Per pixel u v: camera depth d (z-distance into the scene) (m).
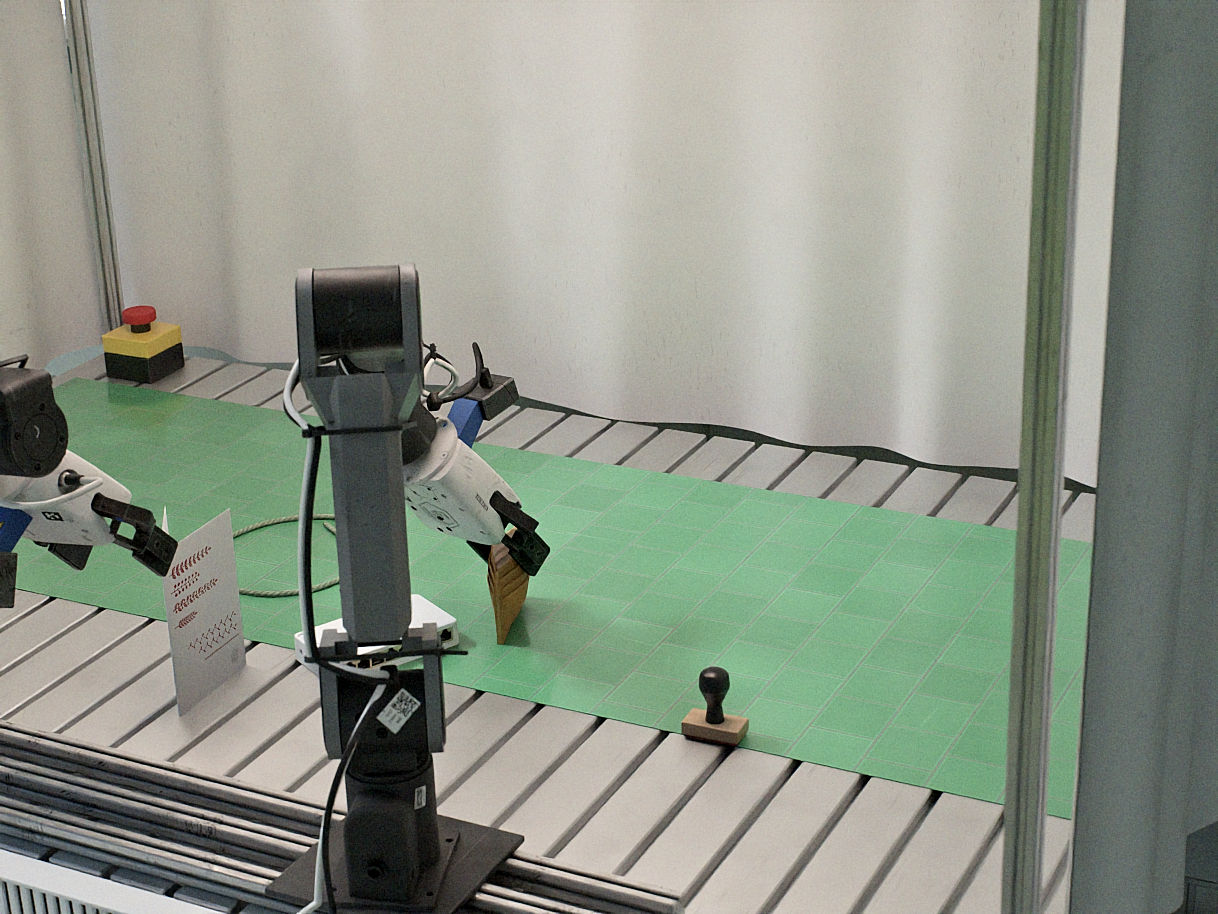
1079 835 1.317
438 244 2.510
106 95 2.644
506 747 1.787
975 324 2.239
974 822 1.658
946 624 1.963
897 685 1.861
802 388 2.348
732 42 2.257
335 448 1.479
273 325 2.656
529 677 1.896
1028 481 1.172
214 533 1.862
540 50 2.357
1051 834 1.639
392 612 1.502
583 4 2.307
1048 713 1.232
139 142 2.648
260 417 2.500
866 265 2.281
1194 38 1.199
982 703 1.827
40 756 1.783
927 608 1.994
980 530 2.148
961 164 2.178
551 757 1.769
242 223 2.610
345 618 1.508
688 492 2.259
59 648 1.978
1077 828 1.305
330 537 2.184
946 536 2.138
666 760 1.759
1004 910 1.277
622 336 2.418
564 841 1.665
